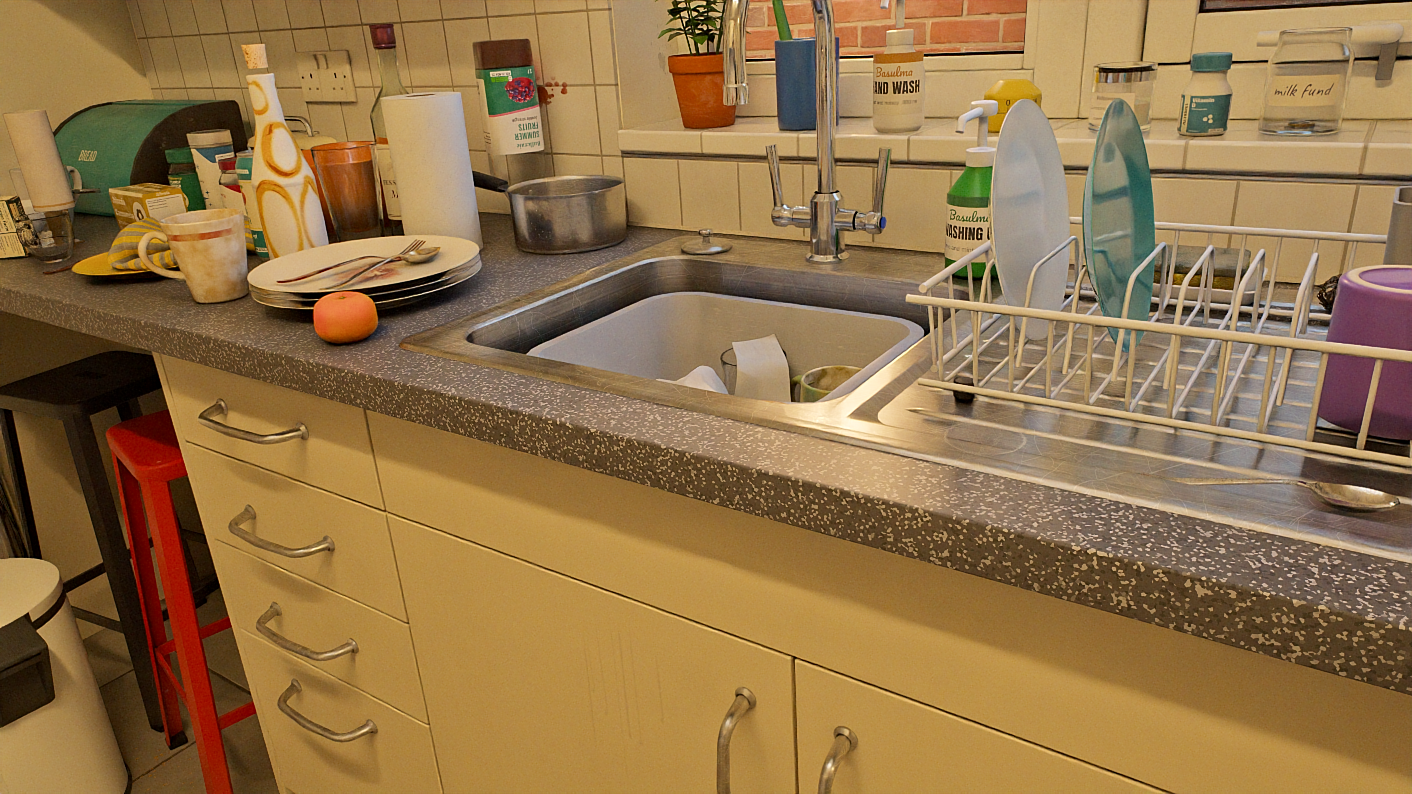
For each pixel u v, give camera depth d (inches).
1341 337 24.67
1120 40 44.62
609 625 34.74
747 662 31.30
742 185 51.73
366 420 39.30
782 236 51.31
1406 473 24.21
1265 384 24.23
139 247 44.31
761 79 55.66
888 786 29.63
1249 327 34.69
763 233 51.98
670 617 32.70
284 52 69.84
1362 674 19.17
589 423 29.87
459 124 50.53
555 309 43.56
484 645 39.93
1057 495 23.89
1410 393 23.77
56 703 59.65
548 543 35.12
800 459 26.63
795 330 44.00
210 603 87.81
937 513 23.47
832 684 29.50
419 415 34.30
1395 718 20.58
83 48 77.73
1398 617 18.71
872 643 28.03
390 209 55.31
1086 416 28.34
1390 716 20.63
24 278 53.39
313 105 70.06
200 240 44.38
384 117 49.98
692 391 31.57
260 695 55.06
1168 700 23.37
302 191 48.58
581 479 32.86
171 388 48.09
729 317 45.91
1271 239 38.63
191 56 76.56
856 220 44.40
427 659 42.98
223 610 86.60
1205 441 26.51
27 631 56.22
